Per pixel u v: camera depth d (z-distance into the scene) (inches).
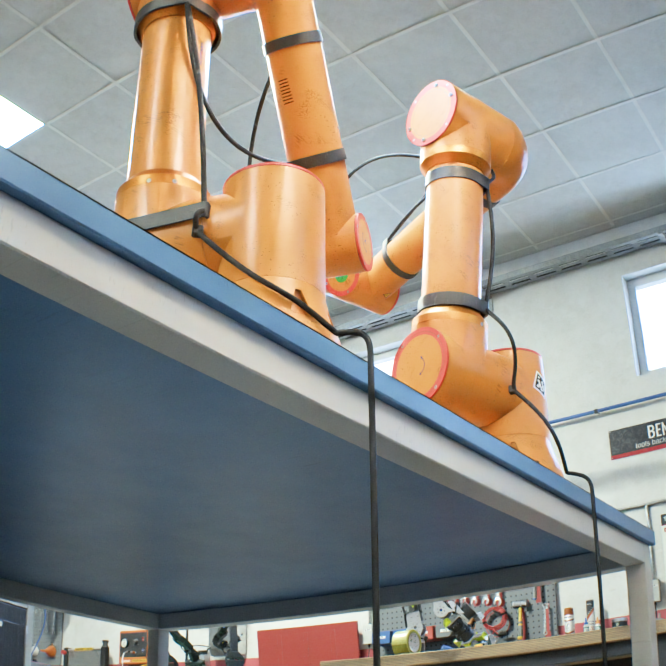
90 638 318.75
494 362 54.57
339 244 48.93
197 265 30.92
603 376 243.91
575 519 54.20
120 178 236.23
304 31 47.08
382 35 190.70
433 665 122.92
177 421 41.38
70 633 325.53
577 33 188.17
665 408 230.30
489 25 187.24
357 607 77.31
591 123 215.81
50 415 40.86
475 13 184.17
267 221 38.84
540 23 186.02
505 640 231.45
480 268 56.33
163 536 60.69
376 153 228.26
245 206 39.46
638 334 246.25
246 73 201.39
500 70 199.98
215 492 51.28
